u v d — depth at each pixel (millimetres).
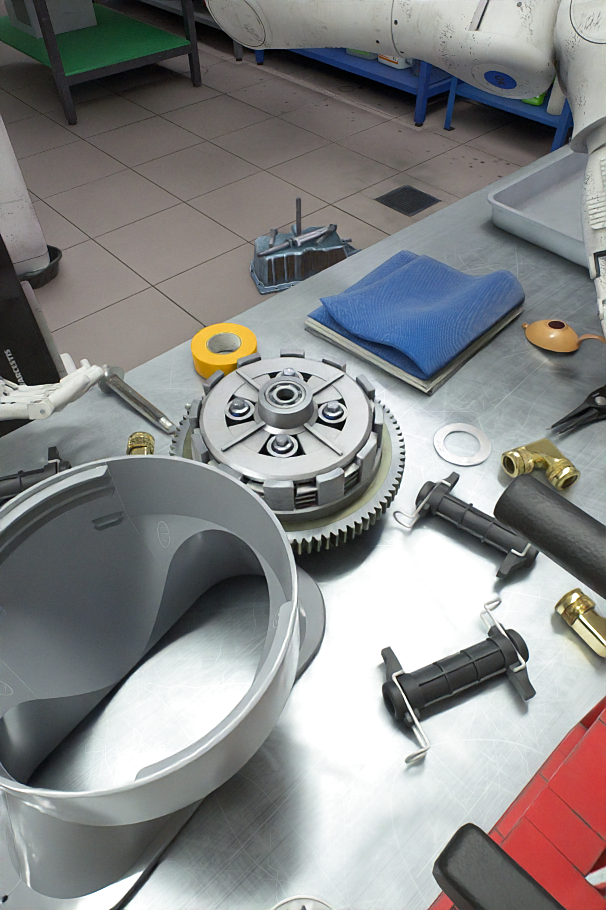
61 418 533
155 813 238
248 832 328
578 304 634
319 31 608
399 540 448
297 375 449
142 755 353
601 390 532
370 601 416
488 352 585
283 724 364
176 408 540
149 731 362
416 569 432
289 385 424
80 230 2509
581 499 470
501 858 146
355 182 2756
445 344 549
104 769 349
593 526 142
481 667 366
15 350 792
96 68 3133
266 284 2195
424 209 2592
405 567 433
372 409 442
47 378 832
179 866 318
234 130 3148
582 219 514
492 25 503
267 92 3492
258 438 414
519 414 531
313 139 3065
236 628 404
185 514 338
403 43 566
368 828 328
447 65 555
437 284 636
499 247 708
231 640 399
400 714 351
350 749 354
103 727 364
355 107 3333
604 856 301
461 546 444
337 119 3227
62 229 2512
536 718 365
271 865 318
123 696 376
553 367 570
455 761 350
